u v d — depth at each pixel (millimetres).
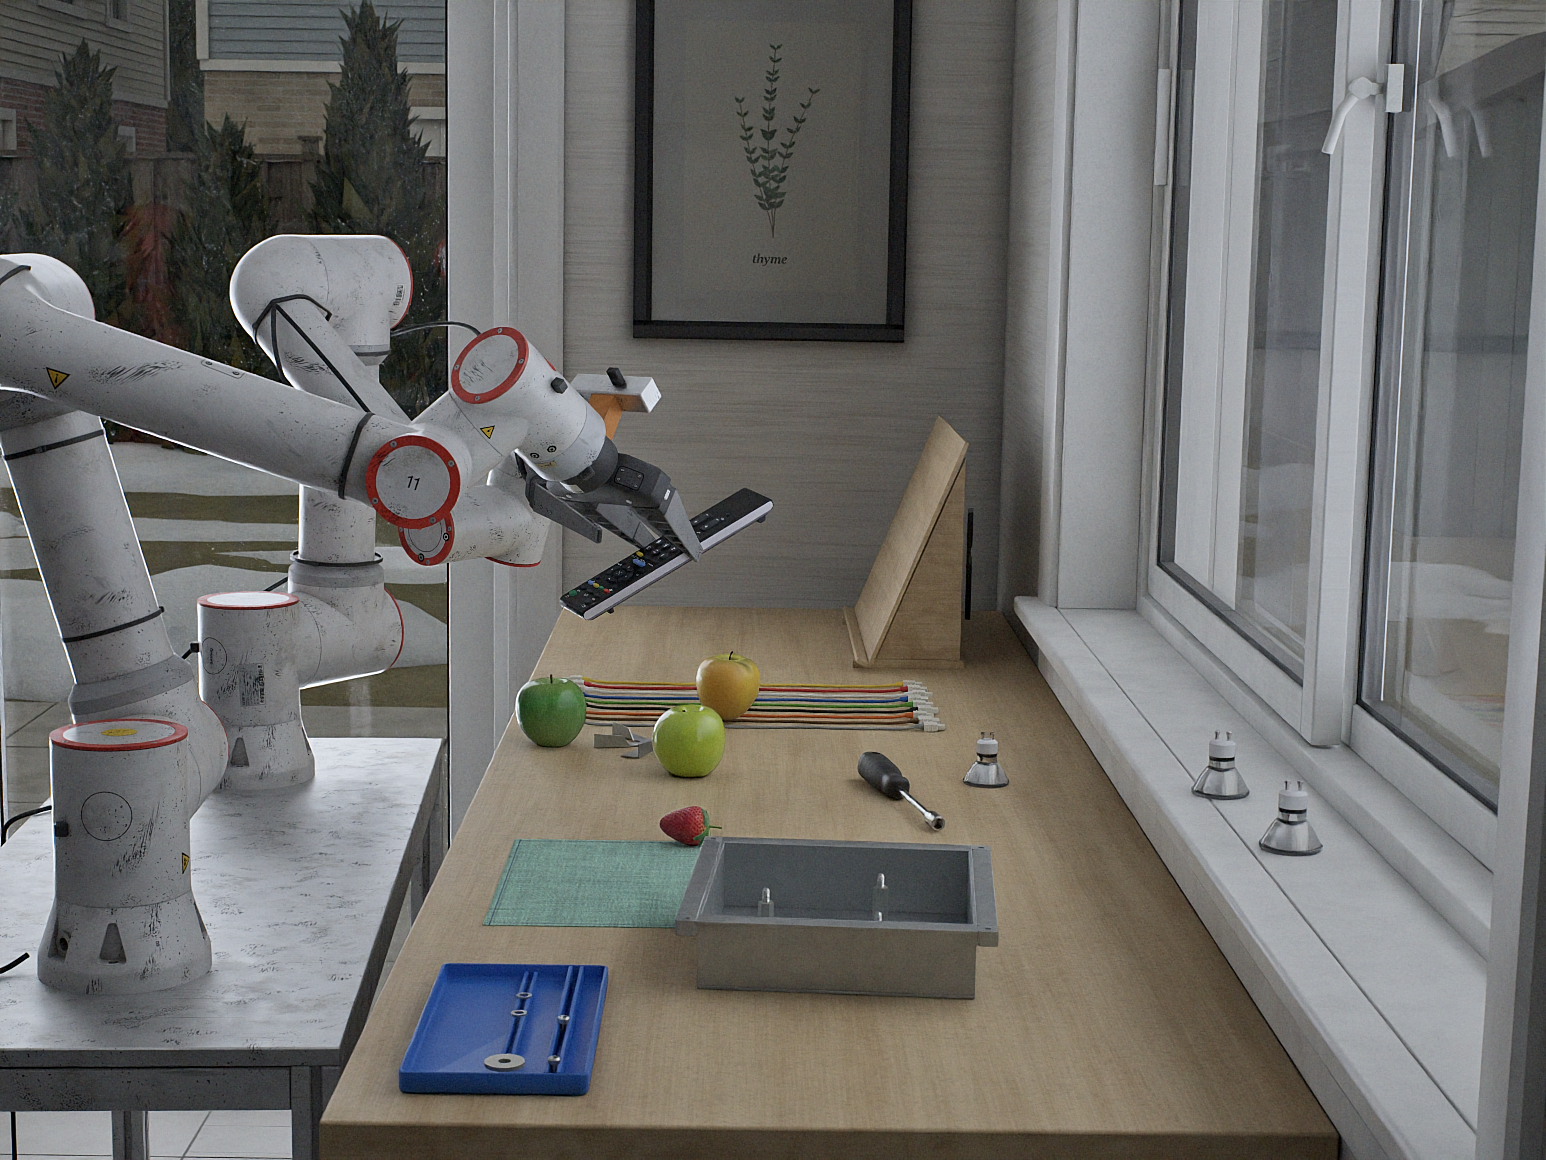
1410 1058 1391
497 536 2558
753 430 3689
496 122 3678
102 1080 1875
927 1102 1605
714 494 3704
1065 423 2977
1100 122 2920
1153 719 2342
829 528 3714
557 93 3592
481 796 2431
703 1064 1670
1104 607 3012
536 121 3600
